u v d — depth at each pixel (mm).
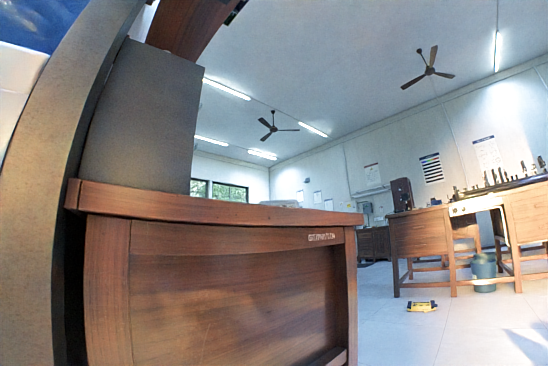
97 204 185
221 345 286
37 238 124
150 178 273
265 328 349
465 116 3529
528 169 2451
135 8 248
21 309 98
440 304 1306
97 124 234
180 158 312
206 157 6849
